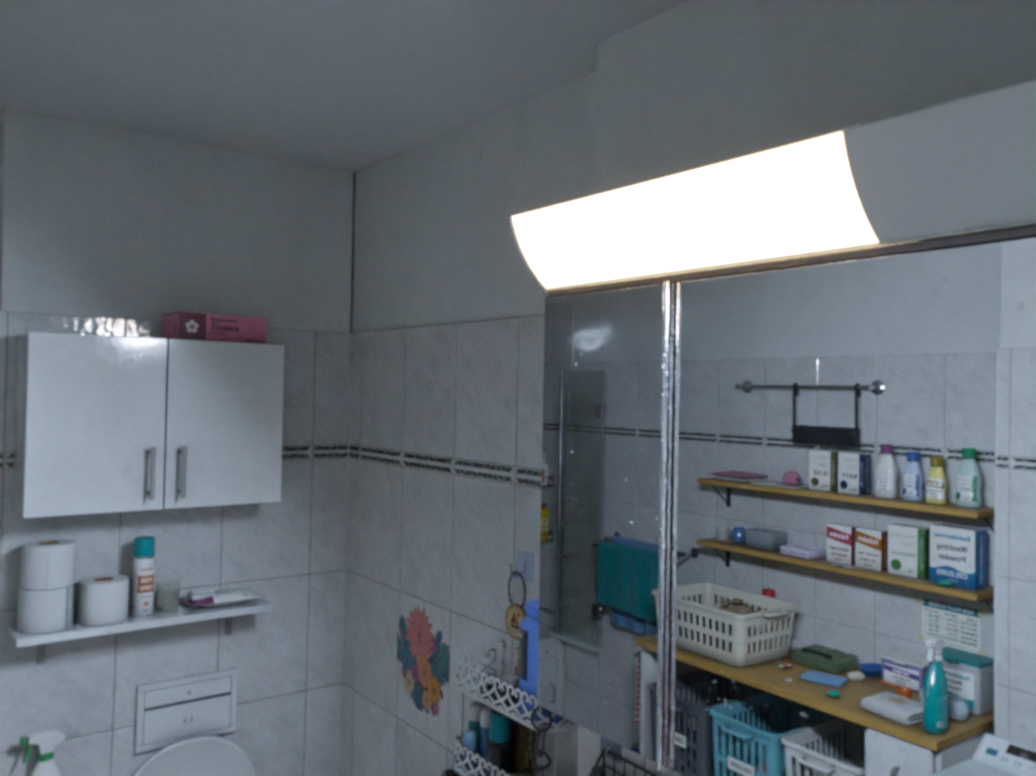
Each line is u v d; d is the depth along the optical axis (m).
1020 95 0.795
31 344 1.965
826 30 1.237
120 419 2.073
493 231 2.036
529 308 1.919
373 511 2.465
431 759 2.184
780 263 1.083
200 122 2.164
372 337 2.495
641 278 1.321
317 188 2.549
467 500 2.084
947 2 1.102
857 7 1.200
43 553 2.023
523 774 1.807
